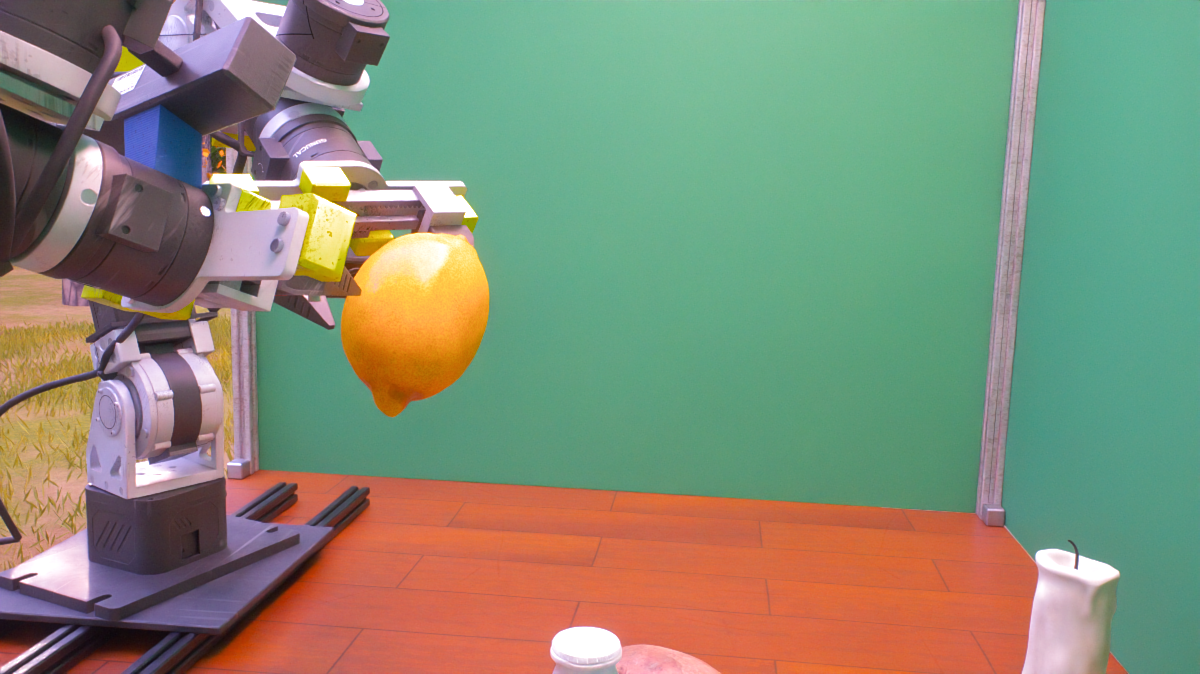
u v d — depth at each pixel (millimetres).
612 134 1051
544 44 1046
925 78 1007
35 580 741
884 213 1030
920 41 1003
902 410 1056
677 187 1051
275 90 411
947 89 1006
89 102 360
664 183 1052
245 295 434
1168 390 672
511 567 880
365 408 1125
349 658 707
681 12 1025
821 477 1076
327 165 572
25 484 3560
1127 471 731
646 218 1059
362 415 1127
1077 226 854
